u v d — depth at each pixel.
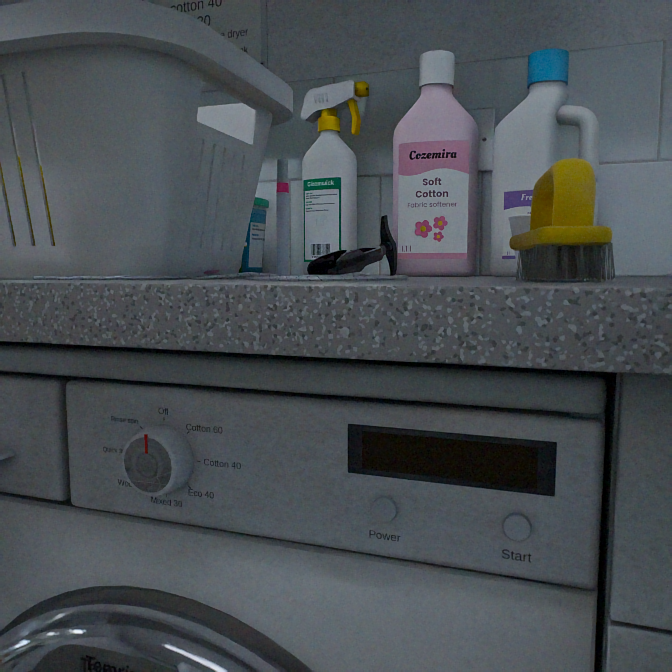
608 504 0.377
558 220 0.427
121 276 0.521
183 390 0.444
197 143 0.550
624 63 0.828
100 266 0.524
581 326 0.304
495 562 0.377
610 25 0.837
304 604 0.430
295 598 0.432
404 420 0.388
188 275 0.581
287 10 0.989
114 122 0.489
